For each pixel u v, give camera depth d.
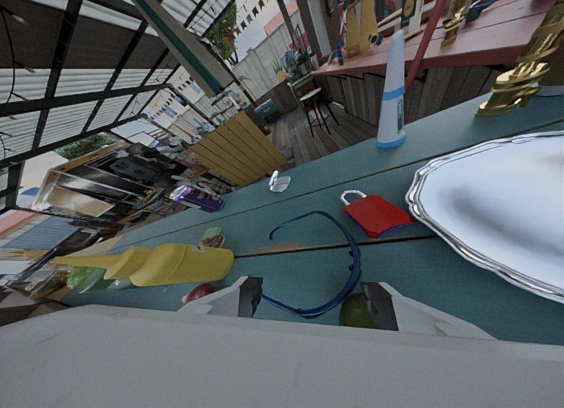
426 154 0.187
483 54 0.287
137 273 0.142
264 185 0.355
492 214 0.108
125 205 4.325
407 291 0.112
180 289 0.246
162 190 2.582
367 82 1.402
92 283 0.186
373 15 0.814
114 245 0.722
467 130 0.181
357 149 0.267
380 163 0.216
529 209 0.101
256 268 0.198
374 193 0.186
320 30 5.652
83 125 3.393
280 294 0.158
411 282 0.114
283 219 0.238
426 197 0.138
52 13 1.374
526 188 0.109
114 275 0.130
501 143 0.136
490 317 0.088
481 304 0.092
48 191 3.497
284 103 4.798
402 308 0.059
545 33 0.118
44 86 1.926
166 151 1.439
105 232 5.602
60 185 3.291
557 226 0.090
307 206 0.231
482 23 0.367
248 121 1.016
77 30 1.636
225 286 0.203
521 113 0.162
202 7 2.622
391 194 0.174
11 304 0.797
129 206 4.396
